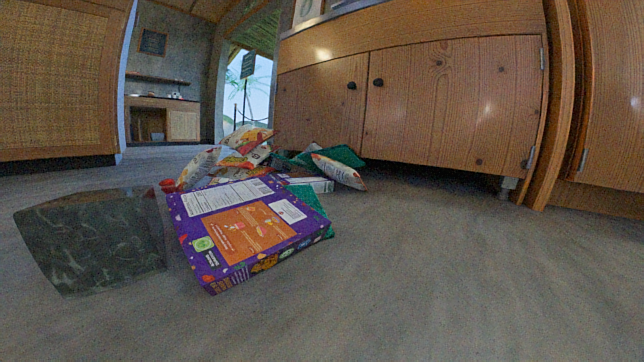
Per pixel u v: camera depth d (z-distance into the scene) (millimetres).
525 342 56
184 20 1960
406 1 379
